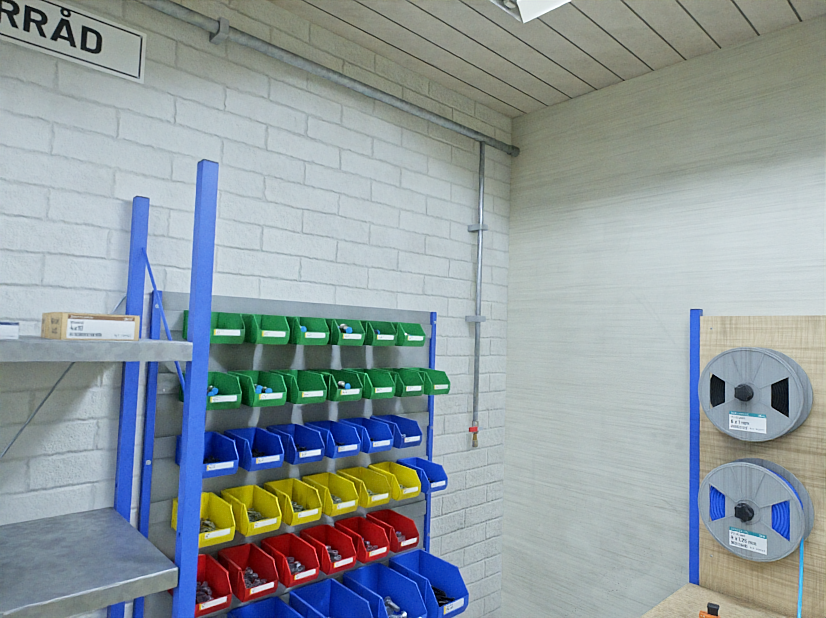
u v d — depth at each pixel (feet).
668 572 5.939
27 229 3.957
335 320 5.667
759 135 5.559
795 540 4.638
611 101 6.784
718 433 5.544
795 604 4.986
